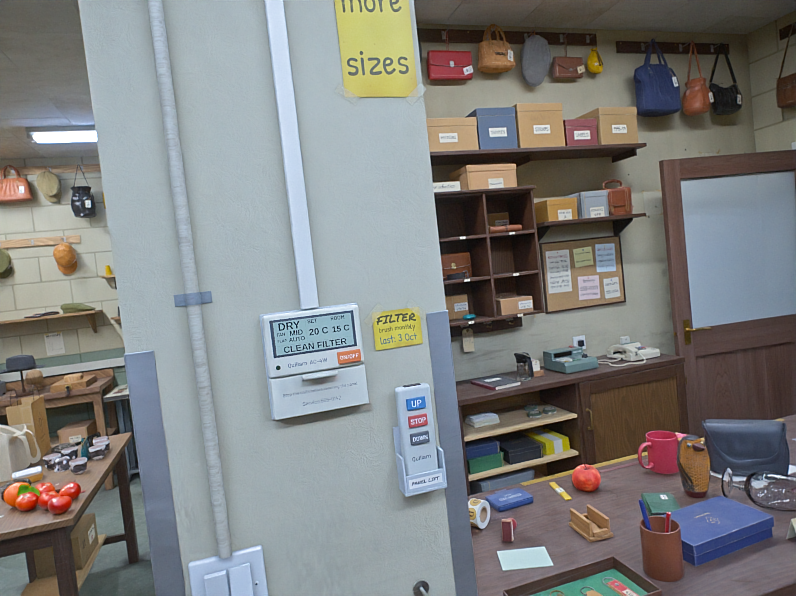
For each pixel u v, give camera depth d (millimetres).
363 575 714
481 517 1330
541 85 3224
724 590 986
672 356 3116
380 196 715
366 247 710
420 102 730
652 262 3482
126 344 626
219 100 653
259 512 673
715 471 1457
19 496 2184
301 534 689
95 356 4983
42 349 4856
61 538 2099
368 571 716
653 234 3482
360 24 701
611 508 1342
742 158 3304
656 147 3481
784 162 3359
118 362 5010
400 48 718
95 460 2790
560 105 2998
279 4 662
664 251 3510
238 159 661
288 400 663
